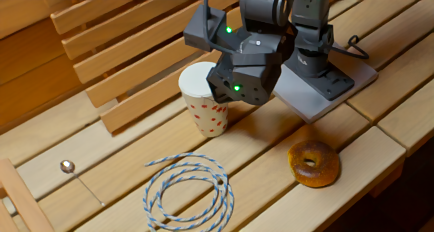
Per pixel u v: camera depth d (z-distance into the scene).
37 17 0.954
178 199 0.979
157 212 0.961
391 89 1.165
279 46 0.829
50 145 1.062
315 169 0.990
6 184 0.953
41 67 1.060
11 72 1.021
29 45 1.016
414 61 1.222
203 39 0.843
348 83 1.136
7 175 0.968
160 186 0.982
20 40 0.998
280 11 0.761
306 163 1.012
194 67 1.004
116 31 0.994
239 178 1.010
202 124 1.035
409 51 1.244
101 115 1.038
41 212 0.925
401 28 1.297
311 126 1.095
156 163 1.030
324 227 0.974
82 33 0.947
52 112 1.110
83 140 1.064
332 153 1.014
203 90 0.966
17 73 1.031
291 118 1.108
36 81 1.070
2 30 0.923
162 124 1.109
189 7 1.087
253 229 0.942
